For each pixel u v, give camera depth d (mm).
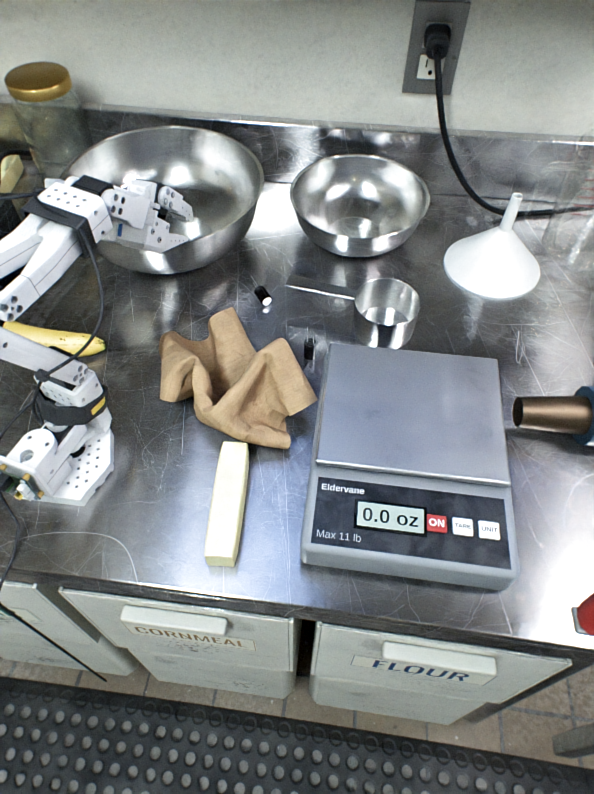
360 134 862
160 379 698
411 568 521
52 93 788
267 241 856
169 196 578
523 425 620
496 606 537
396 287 740
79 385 560
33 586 747
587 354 722
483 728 1259
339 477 561
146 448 639
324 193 885
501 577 510
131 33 824
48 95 787
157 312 767
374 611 533
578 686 1309
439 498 548
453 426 583
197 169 891
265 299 763
